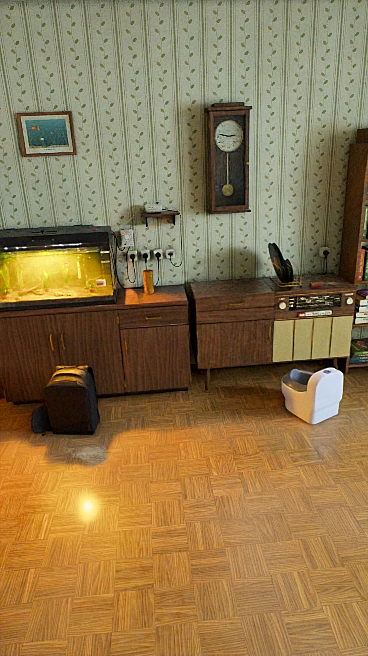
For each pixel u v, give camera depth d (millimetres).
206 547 1994
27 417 3059
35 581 1870
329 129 3055
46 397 2731
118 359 3094
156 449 2669
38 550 2017
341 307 3090
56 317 2942
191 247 3260
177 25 2752
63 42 2728
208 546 1999
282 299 3026
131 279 3304
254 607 1724
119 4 2685
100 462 2578
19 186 3000
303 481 2361
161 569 1898
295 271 3403
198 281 3328
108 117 2900
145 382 3179
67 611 1740
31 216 3077
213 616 1697
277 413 2976
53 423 2801
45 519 2188
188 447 2674
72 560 1959
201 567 1899
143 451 2656
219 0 2726
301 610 1705
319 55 2886
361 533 2030
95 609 1743
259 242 3295
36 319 2934
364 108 3028
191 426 2877
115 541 2046
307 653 1559
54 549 2019
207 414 3000
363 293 3332
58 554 1992
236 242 3278
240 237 3268
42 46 2725
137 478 2437
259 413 2985
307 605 1722
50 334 2978
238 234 3258
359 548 1955
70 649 1606
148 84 2853
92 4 2672
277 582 1819
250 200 3178
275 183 3152
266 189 3161
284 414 2961
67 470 2524
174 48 2795
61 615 1726
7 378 3067
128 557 1962
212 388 3326
